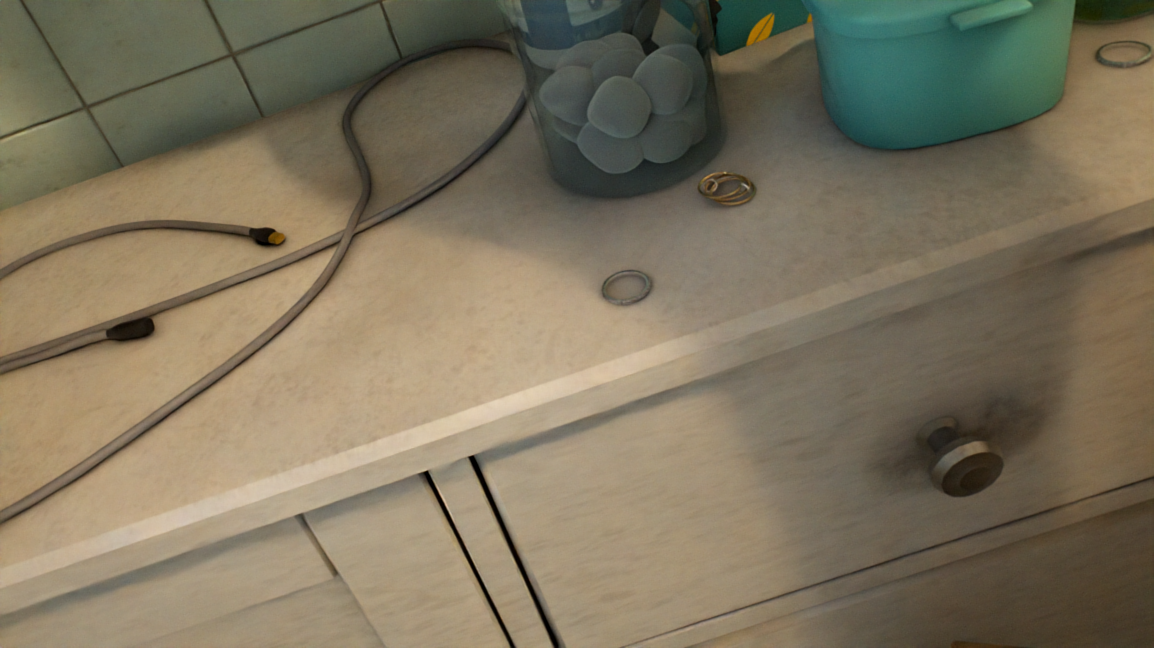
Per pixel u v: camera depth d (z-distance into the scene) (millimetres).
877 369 388
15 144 652
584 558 427
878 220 368
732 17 502
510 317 390
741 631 483
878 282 346
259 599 409
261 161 585
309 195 530
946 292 351
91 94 641
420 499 390
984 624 509
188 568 391
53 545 364
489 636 449
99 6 610
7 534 377
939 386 399
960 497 444
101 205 606
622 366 351
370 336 408
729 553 441
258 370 413
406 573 414
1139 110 374
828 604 481
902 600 484
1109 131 369
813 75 468
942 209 362
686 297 367
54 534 369
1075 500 459
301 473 356
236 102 660
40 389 455
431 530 401
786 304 348
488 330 387
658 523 421
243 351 420
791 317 347
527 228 438
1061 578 495
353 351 404
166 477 375
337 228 491
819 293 348
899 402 401
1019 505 454
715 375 376
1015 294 376
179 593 399
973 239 345
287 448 367
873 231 364
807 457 412
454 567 417
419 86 603
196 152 628
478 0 646
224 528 362
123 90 643
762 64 492
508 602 438
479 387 362
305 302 439
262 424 383
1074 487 453
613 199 435
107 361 456
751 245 380
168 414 406
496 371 366
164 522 359
